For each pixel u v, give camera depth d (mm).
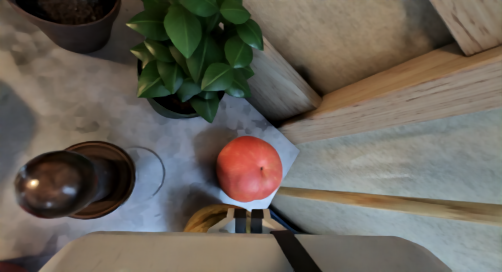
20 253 223
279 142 375
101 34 243
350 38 246
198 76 165
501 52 151
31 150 237
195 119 318
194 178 306
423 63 204
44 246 231
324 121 297
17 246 223
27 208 75
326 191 457
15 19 247
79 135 257
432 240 487
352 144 384
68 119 255
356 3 217
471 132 253
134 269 111
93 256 118
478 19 150
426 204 299
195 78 165
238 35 178
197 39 154
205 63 166
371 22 222
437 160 310
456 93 181
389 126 244
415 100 205
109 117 273
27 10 221
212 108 226
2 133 229
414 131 294
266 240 134
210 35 173
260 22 294
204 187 310
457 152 283
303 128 335
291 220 1060
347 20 233
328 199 445
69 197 79
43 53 254
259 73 317
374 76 253
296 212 905
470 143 264
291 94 314
